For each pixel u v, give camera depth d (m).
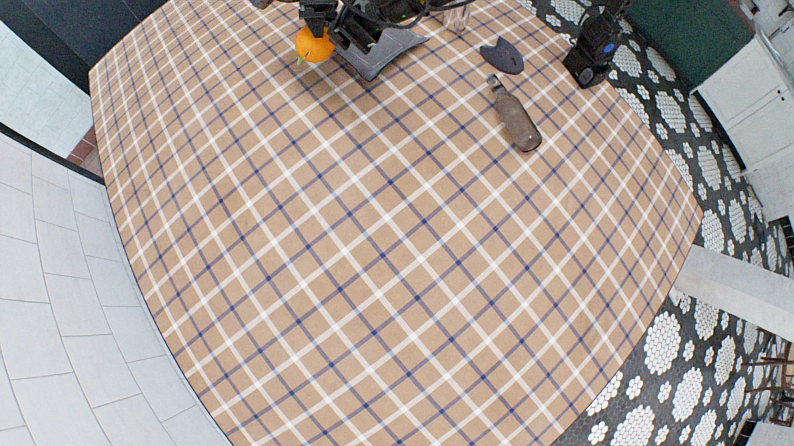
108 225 0.703
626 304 0.494
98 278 0.545
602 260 0.520
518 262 0.528
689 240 0.516
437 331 0.504
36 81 0.842
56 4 0.602
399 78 0.630
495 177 0.568
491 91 0.618
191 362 0.495
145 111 0.648
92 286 0.508
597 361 0.470
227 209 0.569
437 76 0.630
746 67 0.858
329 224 0.556
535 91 0.618
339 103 0.618
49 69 0.878
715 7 0.836
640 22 1.528
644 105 1.468
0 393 0.140
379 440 0.457
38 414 0.191
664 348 1.101
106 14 0.877
